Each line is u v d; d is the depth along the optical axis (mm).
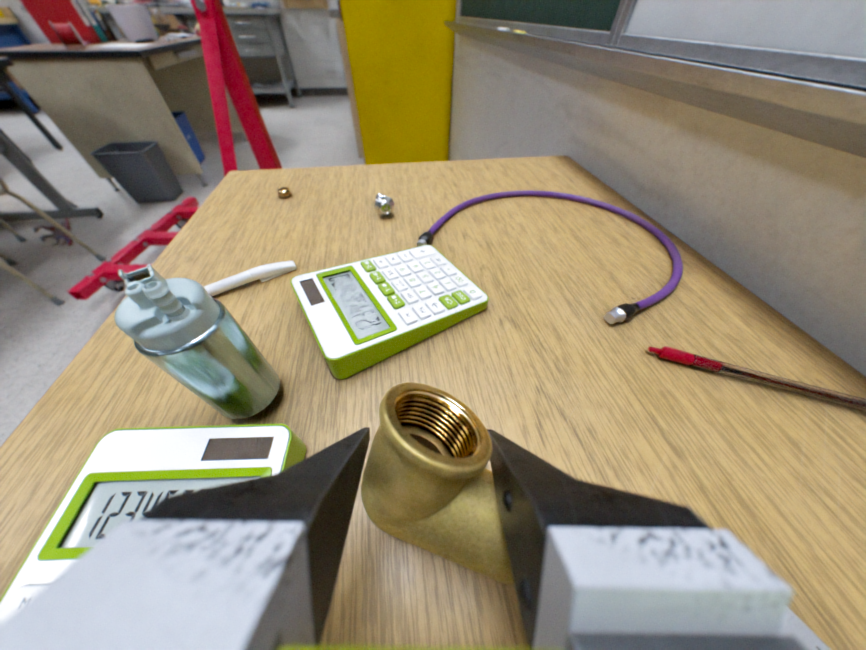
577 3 470
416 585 133
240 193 407
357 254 309
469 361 217
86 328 1184
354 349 193
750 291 274
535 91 647
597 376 209
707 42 291
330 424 183
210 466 143
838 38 212
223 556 51
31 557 122
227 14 3282
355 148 2715
